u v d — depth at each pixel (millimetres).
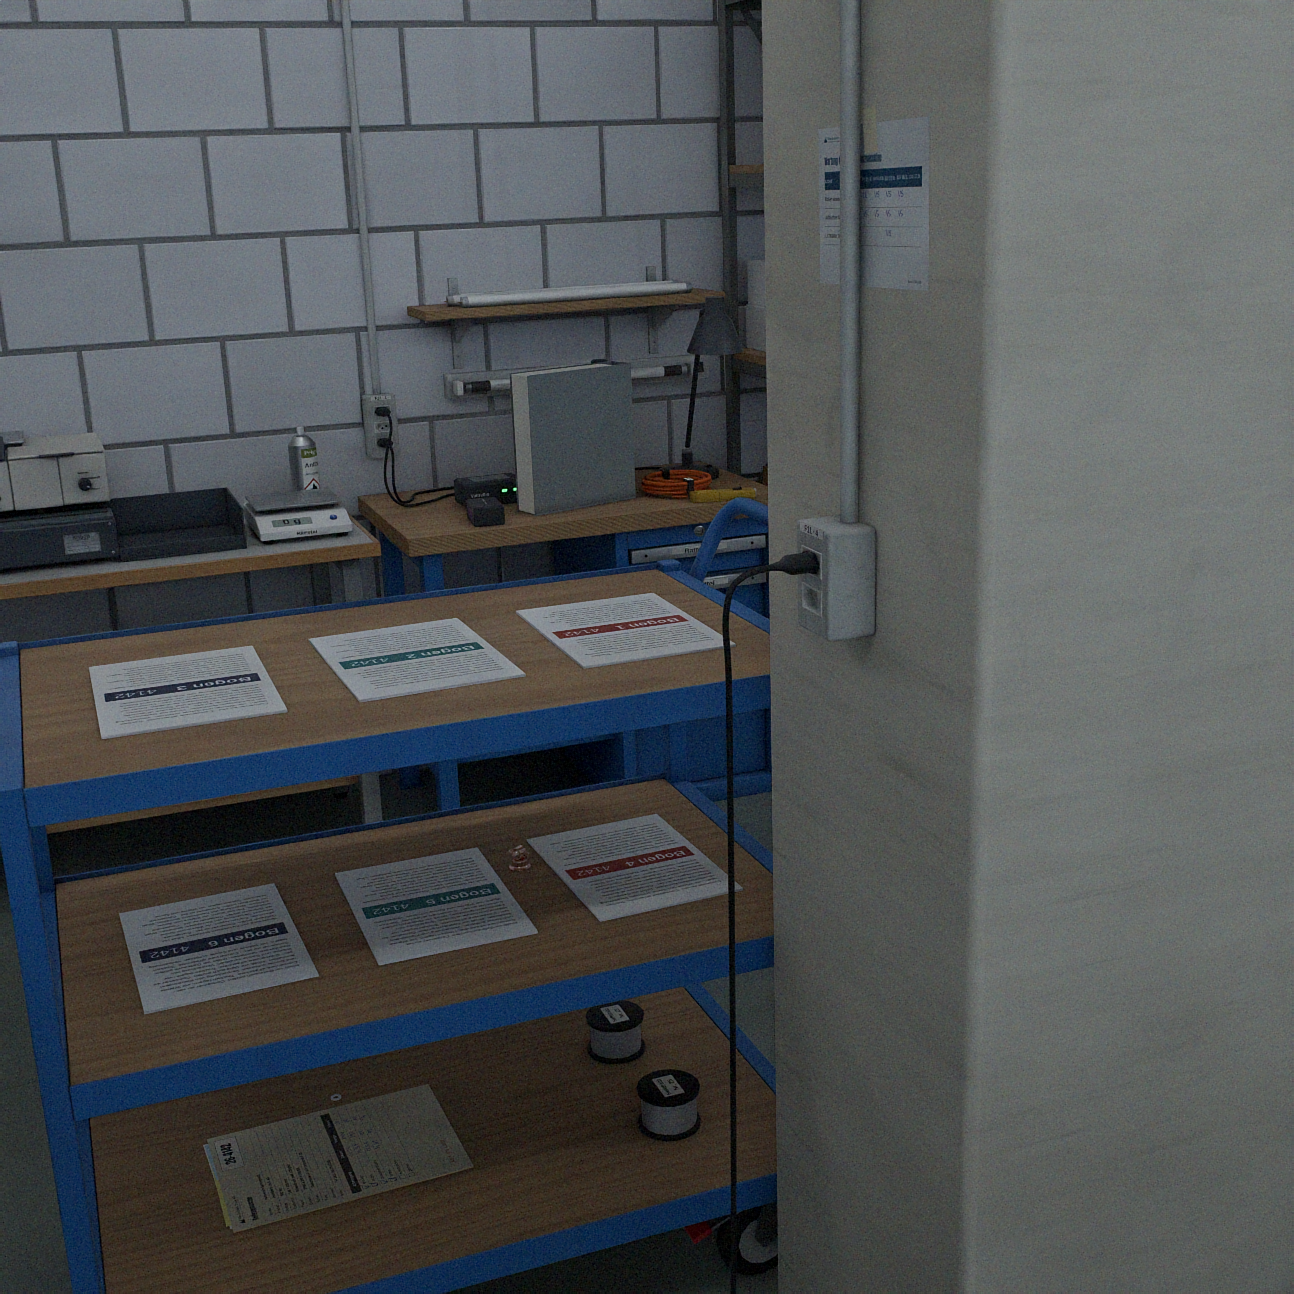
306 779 1768
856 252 1524
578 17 3879
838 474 1640
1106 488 1434
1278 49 1382
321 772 1773
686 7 3968
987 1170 1591
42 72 3494
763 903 2156
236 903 2205
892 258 1480
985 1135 1578
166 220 3661
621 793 2553
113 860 3738
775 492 1787
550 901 2185
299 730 1833
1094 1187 1650
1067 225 1351
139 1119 2338
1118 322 1394
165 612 3884
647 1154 2212
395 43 3742
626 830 2401
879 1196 1779
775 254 1708
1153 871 1570
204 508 3633
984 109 1313
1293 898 1648
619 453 3761
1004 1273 1635
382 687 1966
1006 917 1518
